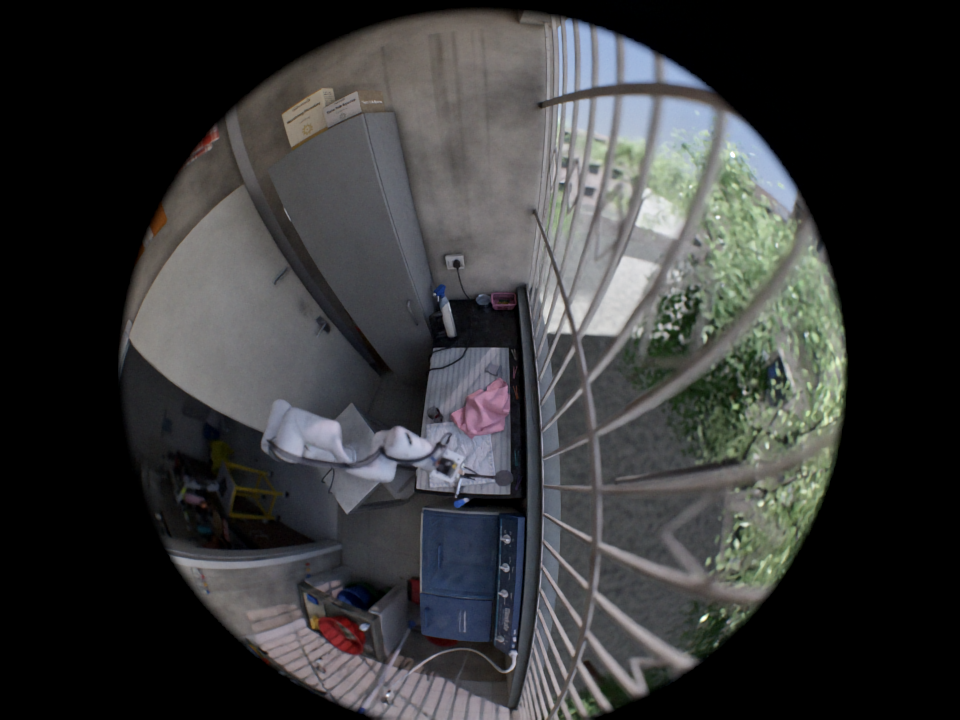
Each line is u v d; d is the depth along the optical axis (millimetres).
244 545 560
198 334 371
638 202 196
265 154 301
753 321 76
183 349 291
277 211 643
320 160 357
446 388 1098
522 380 1114
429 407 1054
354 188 495
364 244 714
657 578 119
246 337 666
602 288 353
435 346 1234
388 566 1275
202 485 558
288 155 280
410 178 694
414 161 621
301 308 1003
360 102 237
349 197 521
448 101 379
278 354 900
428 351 1431
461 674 423
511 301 1370
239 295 566
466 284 1288
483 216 888
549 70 198
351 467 424
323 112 229
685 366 163
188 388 331
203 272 315
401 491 1473
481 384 1100
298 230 580
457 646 770
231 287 505
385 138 424
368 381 1870
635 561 176
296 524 1362
